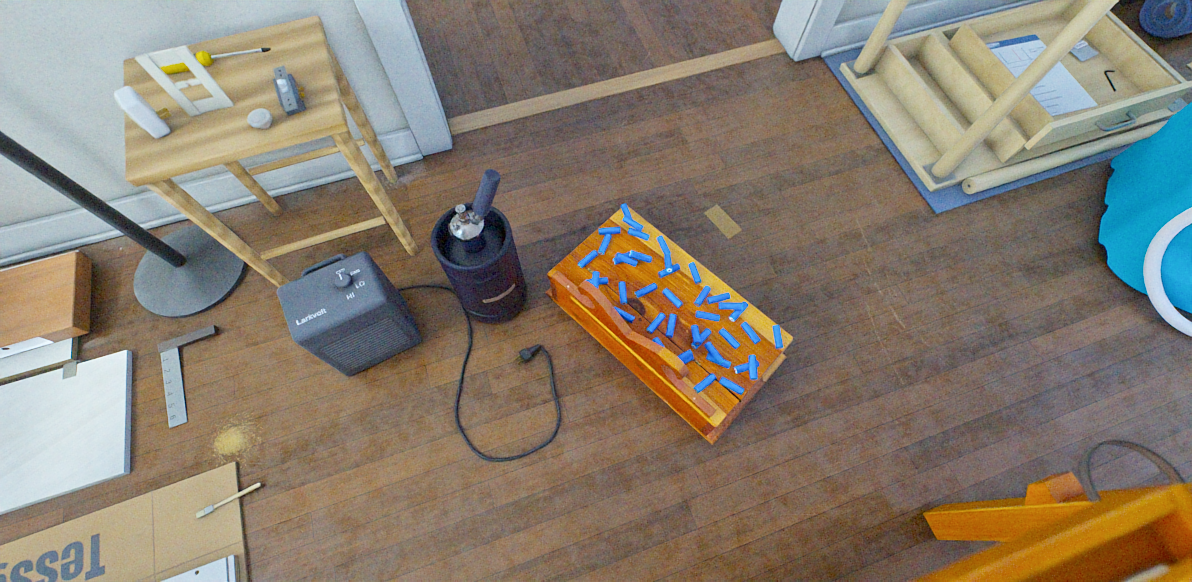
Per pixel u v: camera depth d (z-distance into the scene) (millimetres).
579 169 1384
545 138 1426
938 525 1007
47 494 1015
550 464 1070
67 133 1040
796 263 1277
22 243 1211
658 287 1104
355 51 1092
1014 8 1523
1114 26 1393
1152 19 1637
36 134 1022
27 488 1018
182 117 853
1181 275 1173
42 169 886
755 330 1067
